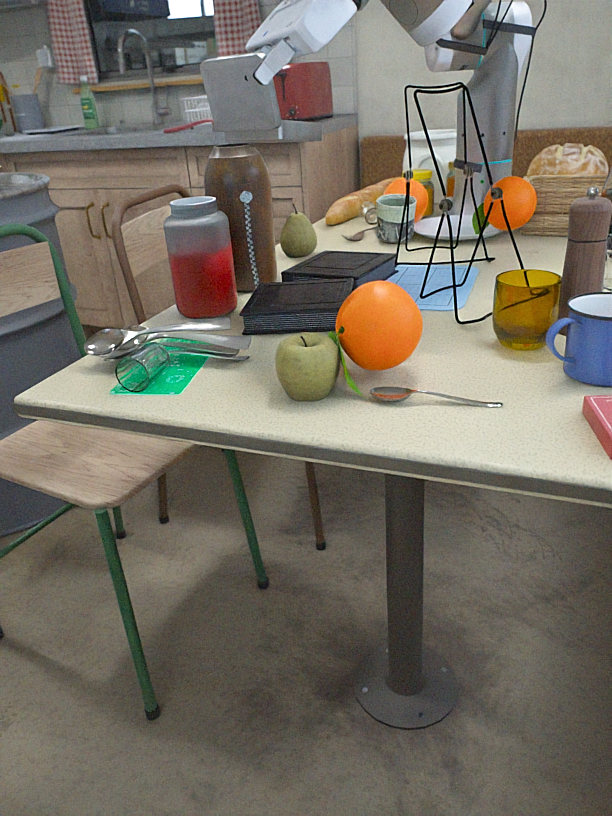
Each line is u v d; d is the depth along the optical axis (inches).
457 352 32.60
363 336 28.29
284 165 88.69
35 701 51.41
